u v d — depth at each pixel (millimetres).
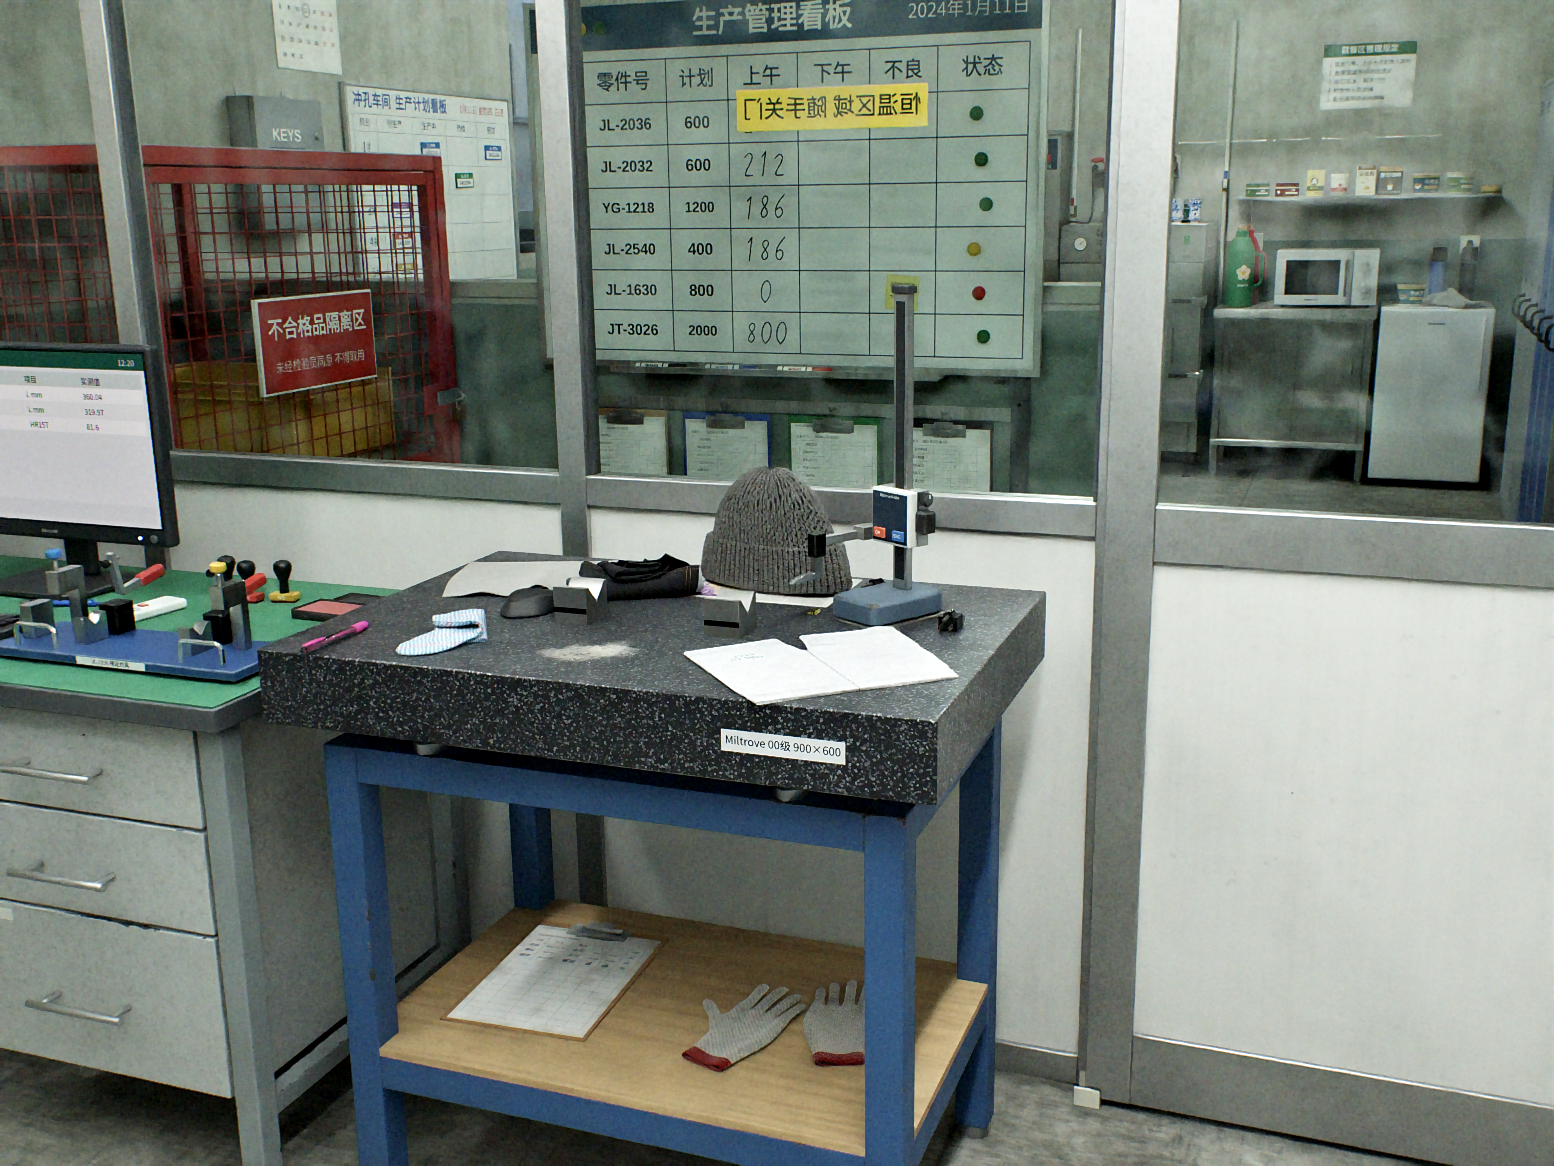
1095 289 3341
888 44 3341
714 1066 2082
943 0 3280
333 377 3464
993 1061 2363
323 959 2383
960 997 2256
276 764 2243
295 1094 2278
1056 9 7985
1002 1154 2326
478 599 2223
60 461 2590
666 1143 2008
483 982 2311
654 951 2399
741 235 3557
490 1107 2098
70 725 2151
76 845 2200
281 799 2260
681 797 1880
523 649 1972
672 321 3666
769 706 1751
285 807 2270
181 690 2090
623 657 1931
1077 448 3433
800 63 3418
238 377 4020
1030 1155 2322
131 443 2529
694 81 3512
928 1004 2238
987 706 1914
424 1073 2126
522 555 2496
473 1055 2122
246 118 4283
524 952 2401
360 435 3788
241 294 4126
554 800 1947
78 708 2097
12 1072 2589
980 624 2058
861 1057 2083
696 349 3661
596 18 3560
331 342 3448
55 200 3773
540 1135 2389
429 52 5178
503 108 5604
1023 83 3262
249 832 2130
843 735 1727
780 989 2259
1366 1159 2306
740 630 2004
